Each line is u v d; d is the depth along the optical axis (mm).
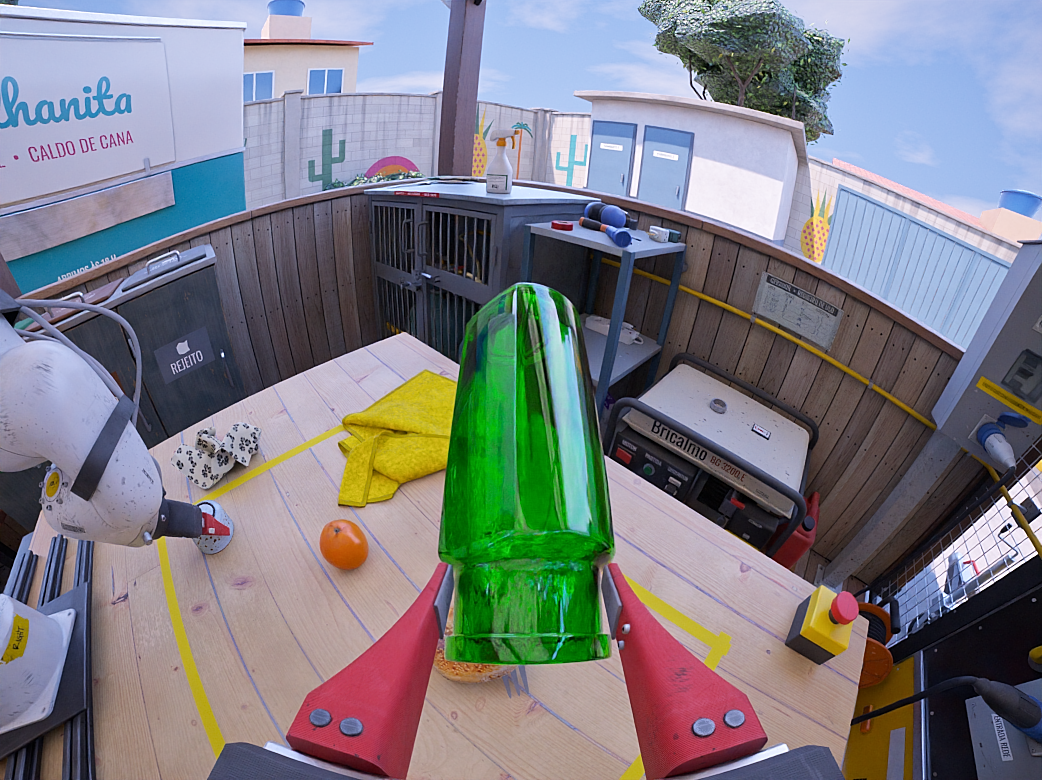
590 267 1454
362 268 1650
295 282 1417
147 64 1011
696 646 318
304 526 409
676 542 436
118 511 152
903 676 476
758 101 5685
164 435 822
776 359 1066
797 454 837
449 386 674
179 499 391
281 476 468
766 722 226
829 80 4465
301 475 476
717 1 4105
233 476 451
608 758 223
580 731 249
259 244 1194
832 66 4064
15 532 563
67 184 1001
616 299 919
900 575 820
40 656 120
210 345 870
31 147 728
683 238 1133
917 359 662
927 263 3473
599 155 5358
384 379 683
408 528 432
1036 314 272
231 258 1121
